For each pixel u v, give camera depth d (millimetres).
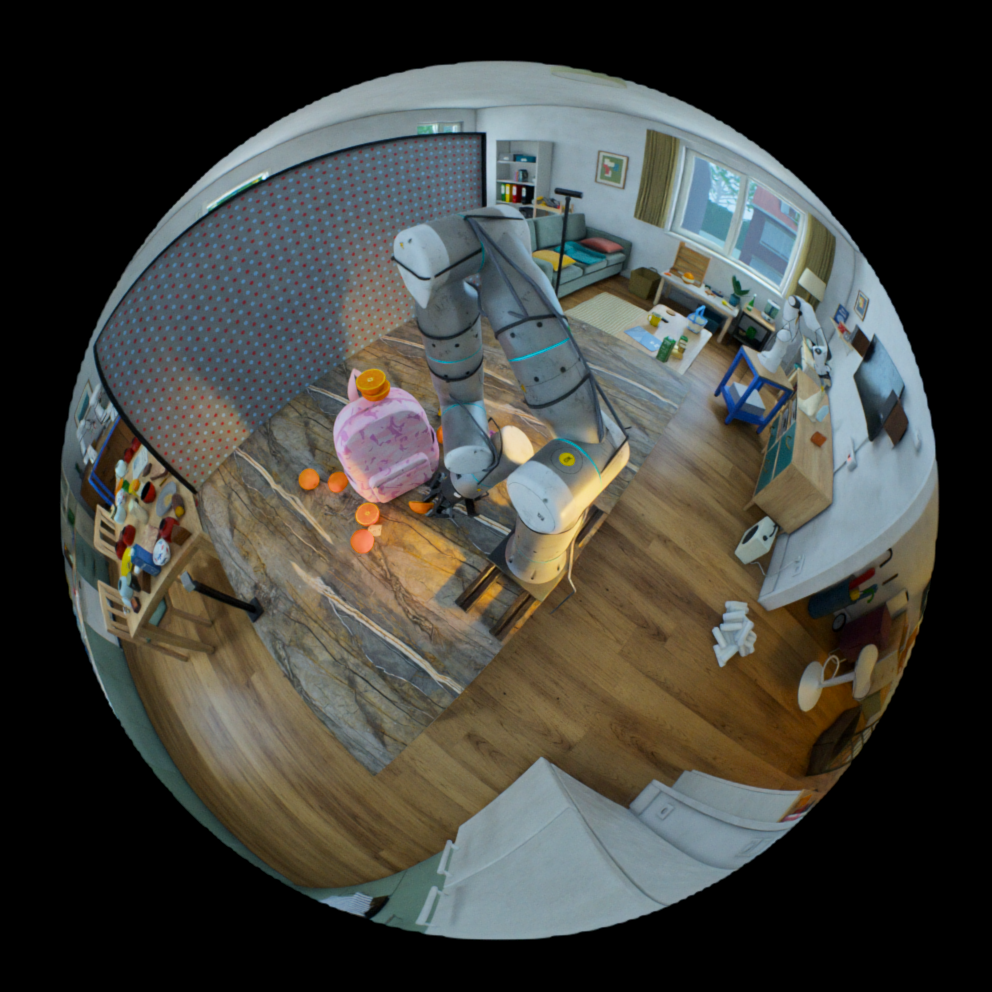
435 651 768
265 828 754
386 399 740
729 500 1930
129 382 468
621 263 3235
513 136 2487
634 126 1470
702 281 2704
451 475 780
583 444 489
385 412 722
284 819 871
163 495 1043
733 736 1189
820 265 1302
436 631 793
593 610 1609
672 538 1800
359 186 733
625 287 3396
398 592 840
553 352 407
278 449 1073
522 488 478
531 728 1323
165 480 1098
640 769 1176
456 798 1127
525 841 593
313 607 806
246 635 1456
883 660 643
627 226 2955
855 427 1164
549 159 2611
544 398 449
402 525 934
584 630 1560
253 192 424
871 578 1032
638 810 970
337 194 701
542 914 172
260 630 757
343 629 783
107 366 304
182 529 909
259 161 1014
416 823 1030
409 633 788
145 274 247
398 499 974
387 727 664
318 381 1251
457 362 524
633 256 3264
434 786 1156
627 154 1996
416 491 988
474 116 2254
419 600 831
